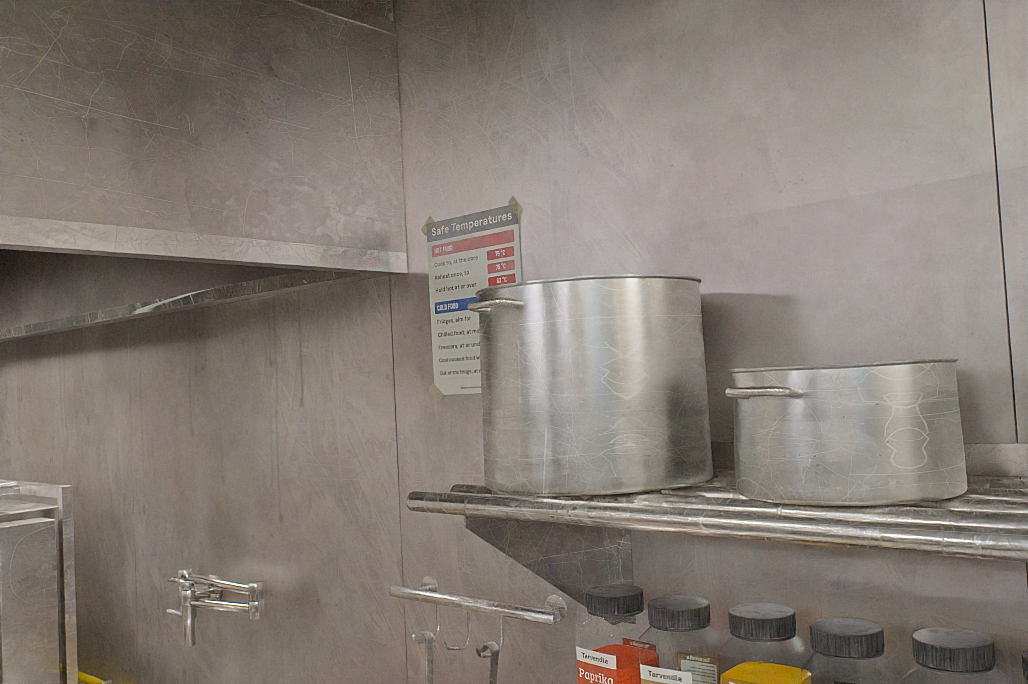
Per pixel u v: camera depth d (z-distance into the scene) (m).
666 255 1.269
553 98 1.402
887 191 1.071
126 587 2.311
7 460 2.824
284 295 1.864
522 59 1.443
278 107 1.436
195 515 2.092
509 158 1.461
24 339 2.738
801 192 1.140
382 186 1.587
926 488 0.827
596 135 1.348
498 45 1.477
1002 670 0.990
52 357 2.607
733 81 1.202
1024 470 0.974
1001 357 0.991
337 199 1.511
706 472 1.059
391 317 1.650
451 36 1.548
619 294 1.005
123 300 2.313
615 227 1.326
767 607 1.074
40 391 2.661
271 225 1.411
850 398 0.831
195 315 2.093
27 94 1.153
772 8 1.166
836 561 1.111
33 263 2.683
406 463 1.621
